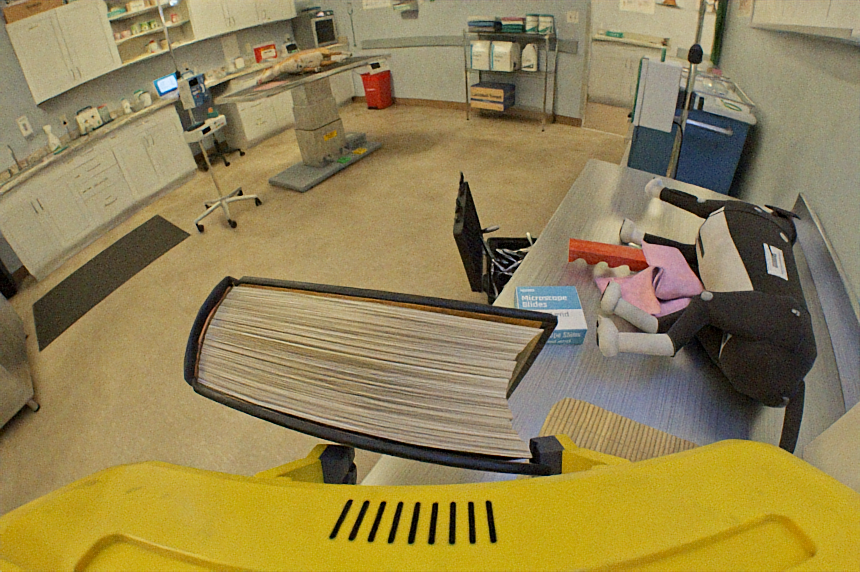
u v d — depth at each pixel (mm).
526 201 2410
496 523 67
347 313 136
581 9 2817
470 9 3377
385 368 126
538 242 614
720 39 1926
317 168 2986
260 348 132
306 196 2720
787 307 299
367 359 127
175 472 81
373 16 3996
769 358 286
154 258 2252
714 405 349
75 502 52
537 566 52
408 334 132
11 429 1134
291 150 3628
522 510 70
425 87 4308
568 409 373
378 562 55
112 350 1590
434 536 63
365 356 129
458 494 79
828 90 519
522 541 60
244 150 3884
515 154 3047
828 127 523
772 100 918
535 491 78
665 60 866
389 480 332
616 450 329
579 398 386
